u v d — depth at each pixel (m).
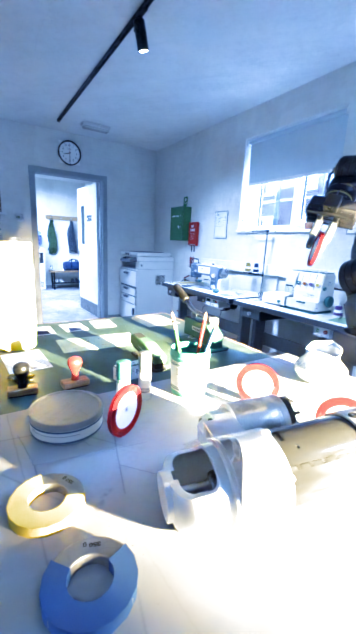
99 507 0.364
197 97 3.021
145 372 0.600
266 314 2.595
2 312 0.875
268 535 0.337
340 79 2.436
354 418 0.368
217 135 3.662
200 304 4.235
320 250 0.751
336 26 1.984
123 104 3.243
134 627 0.252
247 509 0.302
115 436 0.497
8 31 2.164
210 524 0.303
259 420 0.414
